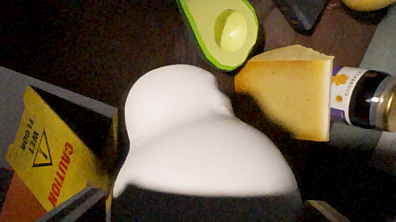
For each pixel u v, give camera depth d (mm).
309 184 479
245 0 245
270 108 285
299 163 432
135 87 127
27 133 882
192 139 96
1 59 186
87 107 1097
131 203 90
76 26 206
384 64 427
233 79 308
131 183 94
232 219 81
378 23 458
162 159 92
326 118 259
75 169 655
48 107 813
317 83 249
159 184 87
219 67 249
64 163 694
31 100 907
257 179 88
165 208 83
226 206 82
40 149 798
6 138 966
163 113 116
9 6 181
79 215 85
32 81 966
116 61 230
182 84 122
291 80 261
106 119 1154
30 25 190
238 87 294
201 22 225
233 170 87
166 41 250
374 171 388
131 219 88
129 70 238
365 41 450
